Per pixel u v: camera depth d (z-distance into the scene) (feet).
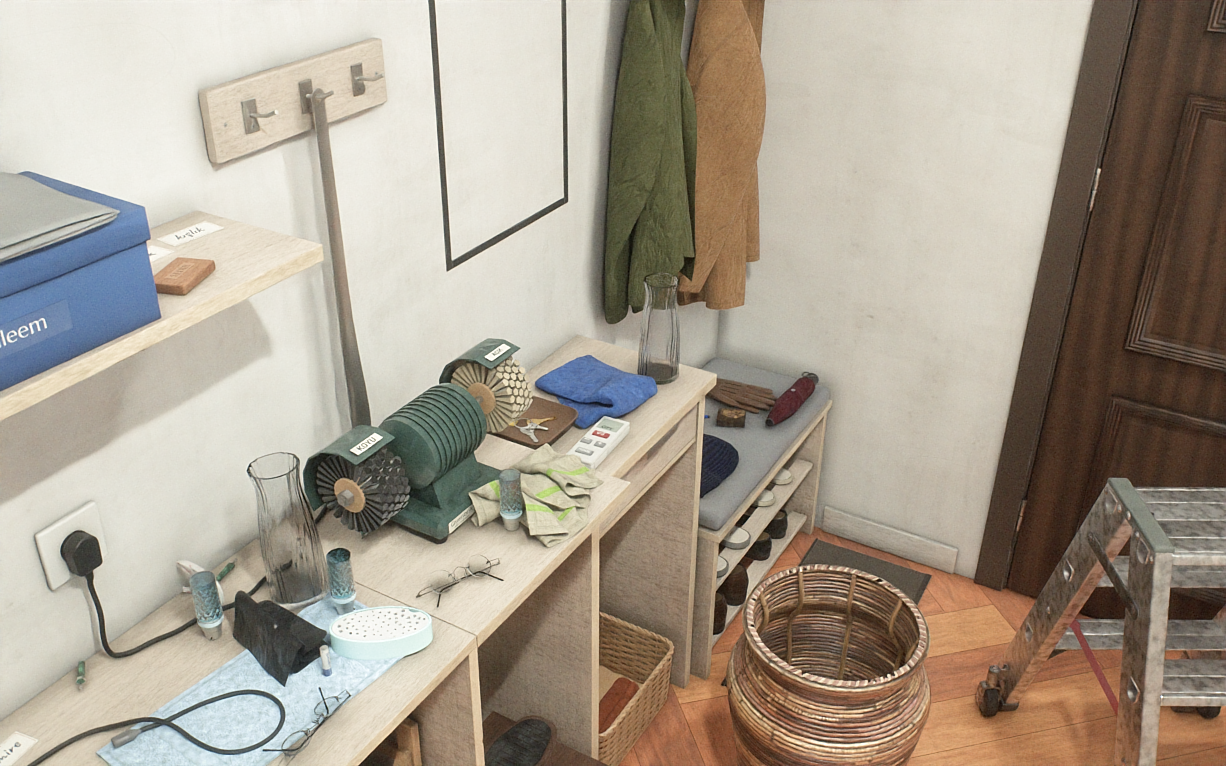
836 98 8.574
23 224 3.412
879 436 9.620
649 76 7.041
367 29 5.297
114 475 4.688
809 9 8.395
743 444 8.783
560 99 6.872
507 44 6.268
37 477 4.371
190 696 4.600
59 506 4.493
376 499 5.040
